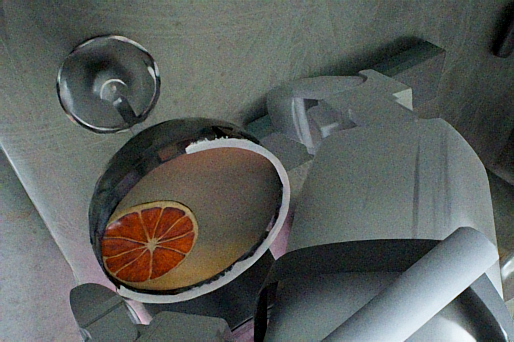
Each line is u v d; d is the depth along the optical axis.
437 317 0.060
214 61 0.308
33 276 1.486
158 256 0.198
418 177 0.076
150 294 0.208
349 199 0.078
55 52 0.254
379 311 0.051
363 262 0.061
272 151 0.360
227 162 0.181
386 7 0.350
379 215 0.072
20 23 0.237
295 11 0.313
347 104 0.123
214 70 0.313
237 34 0.303
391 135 0.090
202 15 0.282
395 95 0.119
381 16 0.354
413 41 0.391
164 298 0.211
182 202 0.183
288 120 0.166
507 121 0.574
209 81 0.317
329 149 0.095
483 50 0.449
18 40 0.241
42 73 0.259
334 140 0.098
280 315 0.073
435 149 0.081
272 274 0.070
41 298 1.572
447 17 0.391
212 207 0.195
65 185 0.316
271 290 0.334
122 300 0.124
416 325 0.051
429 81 0.399
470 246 0.052
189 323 0.106
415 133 0.088
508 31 0.430
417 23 0.378
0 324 1.560
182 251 0.204
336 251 0.066
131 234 0.181
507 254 0.485
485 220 0.076
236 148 0.178
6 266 1.405
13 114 0.266
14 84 0.255
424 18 0.378
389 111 0.108
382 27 0.362
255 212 0.212
